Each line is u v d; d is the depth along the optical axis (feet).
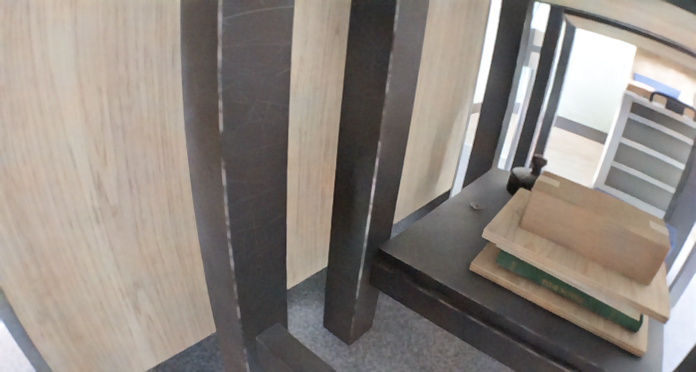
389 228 1.653
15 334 0.788
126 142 0.942
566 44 3.038
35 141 0.719
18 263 0.767
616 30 2.119
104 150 0.895
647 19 1.281
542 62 2.491
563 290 1.320
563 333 1.209
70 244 0.899
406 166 2.366
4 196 0.686
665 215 1.939
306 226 1.794
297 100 1.411
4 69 0.574
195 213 1.111
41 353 0.888
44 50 0.646
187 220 1.229
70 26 0.674
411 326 2.059
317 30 1.329
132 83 0.884
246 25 0.758
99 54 0.773
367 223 1.485
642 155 2.421
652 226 1.167
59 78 0.711
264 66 0.849
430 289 1.498
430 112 2.331
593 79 6.340
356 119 1.342
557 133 6.951
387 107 1.249
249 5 0.738
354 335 1.871
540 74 2.538
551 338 1.187
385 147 1.346
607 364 1.057
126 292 1.120
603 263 1.247
